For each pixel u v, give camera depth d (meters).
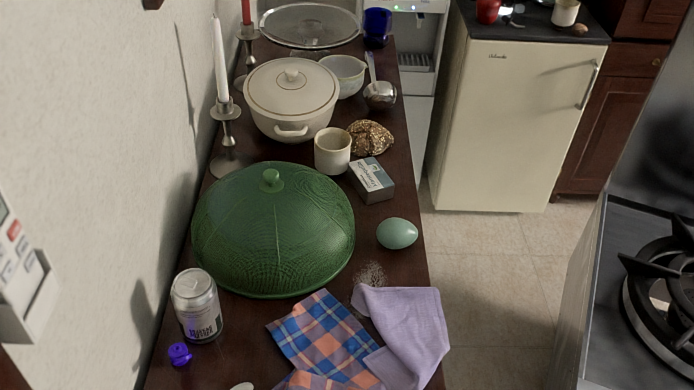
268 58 1.543
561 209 2.413
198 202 1.003
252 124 1.303
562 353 1.497
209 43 1.237
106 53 0.674
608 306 1.398
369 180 1.110
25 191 0.502
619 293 1.431
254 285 0.908
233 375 0.823
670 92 1.425
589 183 2.302
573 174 2.268
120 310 0.746
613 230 1.606
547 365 1.833
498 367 1.819
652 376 1.253
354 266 0.993
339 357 0.852
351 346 0.865
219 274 0.922
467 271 2.124
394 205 1.118
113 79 0.699
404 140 1.284
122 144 0.737
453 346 1.872
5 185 0.470
